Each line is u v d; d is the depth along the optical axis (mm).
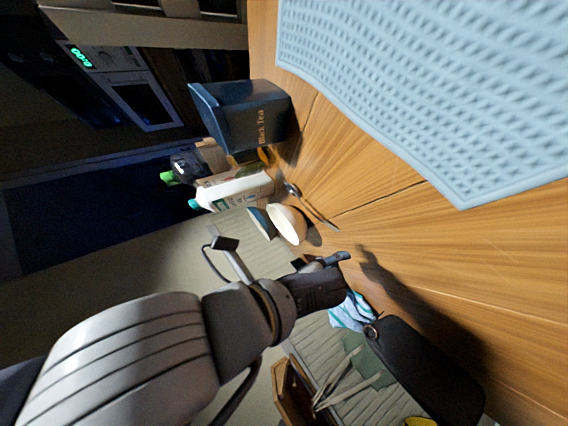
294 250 782
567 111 63
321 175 229
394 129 117
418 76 92
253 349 93
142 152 1073
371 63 106
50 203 1349
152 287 739
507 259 107
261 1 148
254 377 92
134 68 712
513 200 90
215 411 610
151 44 228
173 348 76
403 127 112
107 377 61
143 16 201
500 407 200
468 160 94
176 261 800
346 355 722
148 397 59
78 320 652
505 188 89
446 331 201
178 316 91
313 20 120
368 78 112
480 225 109
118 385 60
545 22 58
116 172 2454
